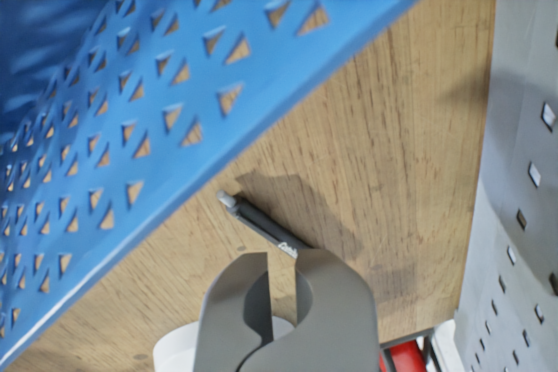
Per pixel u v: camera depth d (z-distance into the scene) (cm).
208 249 34.3
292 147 28.5
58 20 19.0
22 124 21.9
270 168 29.4
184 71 23.1
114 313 38.3
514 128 23.5
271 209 32.4
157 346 43.5
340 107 26.9
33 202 18.1
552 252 22.9
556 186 20.8
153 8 15.8
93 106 16.7
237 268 24.2
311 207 33.1
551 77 18.5
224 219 32.1
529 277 26.7
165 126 13.1
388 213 35.5
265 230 31.6
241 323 19.8
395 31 23.8
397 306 48.1
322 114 27.1
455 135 30.6
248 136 10.7
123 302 37.3
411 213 36.1
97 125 16.0
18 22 18.6
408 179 33.0
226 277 23.2
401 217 36.3
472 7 23.5
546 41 17.9
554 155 20.2
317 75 9.8
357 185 32.3
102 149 15.2
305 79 9.8
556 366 25.5
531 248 25.4
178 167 12.1
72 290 13.8
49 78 20.9
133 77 15.2
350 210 34.3
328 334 19.0
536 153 21.9
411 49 24.9
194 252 34.2
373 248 38.7
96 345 41.9
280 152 28.6
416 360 86.4
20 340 15.5
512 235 27.7
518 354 31.8
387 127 28.8
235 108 11.2
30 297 16.0
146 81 14.5
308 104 26.3
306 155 29.2
